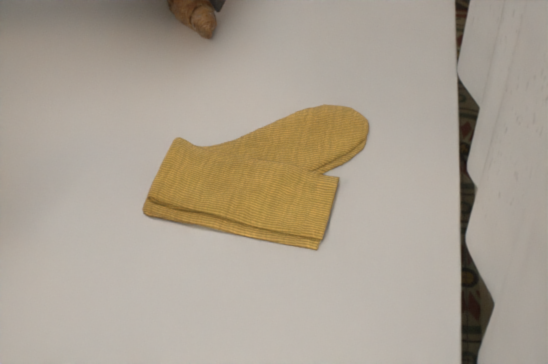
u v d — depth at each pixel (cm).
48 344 50.5
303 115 66.5
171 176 59.3
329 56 74.0
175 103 69.0
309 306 52.7
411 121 66.8
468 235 55.9
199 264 55.5
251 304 52.8
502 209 49.1
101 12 80.4
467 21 68.1
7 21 79.6
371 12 79.7
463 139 185.1
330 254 56.0
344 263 55.4
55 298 53.3
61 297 53.4
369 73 72.0
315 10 80.1
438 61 73.3
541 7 40.2
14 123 67.3
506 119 46.7
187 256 56.0
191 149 61.9
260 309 52.5
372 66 72.8
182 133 66.0
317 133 64.7
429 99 69.1
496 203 49.9
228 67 72.9
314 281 54.2
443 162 63.0
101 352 50.1
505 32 51.5
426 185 61.1
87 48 75.6
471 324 146.1
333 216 58.7
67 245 56.9
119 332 51.2
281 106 68.5
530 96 42.9
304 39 76.2
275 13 79.7
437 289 53.5
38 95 70.2
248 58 73.9
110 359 49.7
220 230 57.4
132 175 62.3
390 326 51.4
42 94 70.3
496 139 48.8
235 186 59.2
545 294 34.6
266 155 62.8
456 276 54.4
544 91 41.1
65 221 58.6
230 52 74.7
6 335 51.0
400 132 65.8
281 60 73.6
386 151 64.0
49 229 58.1
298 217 57.8
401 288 53.7
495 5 61.6
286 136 64.5
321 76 71.7
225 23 78.5
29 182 61.8
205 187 59.2
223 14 79.7
